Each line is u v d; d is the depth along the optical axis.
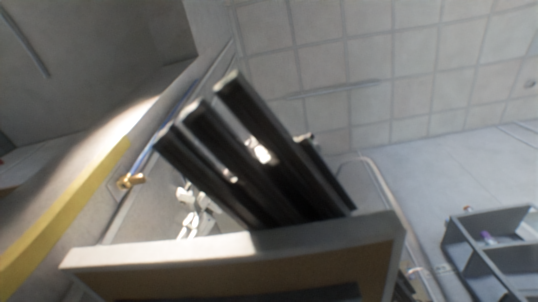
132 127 0.730
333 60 2.980
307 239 0.331
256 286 0.379
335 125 3.462
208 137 0.284
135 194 0.669
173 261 0.344
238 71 0.260
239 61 2.991
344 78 3.101
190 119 0.271
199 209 0.568
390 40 2.825
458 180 2.747
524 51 2.848
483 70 2.981
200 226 0.545
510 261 1.742
